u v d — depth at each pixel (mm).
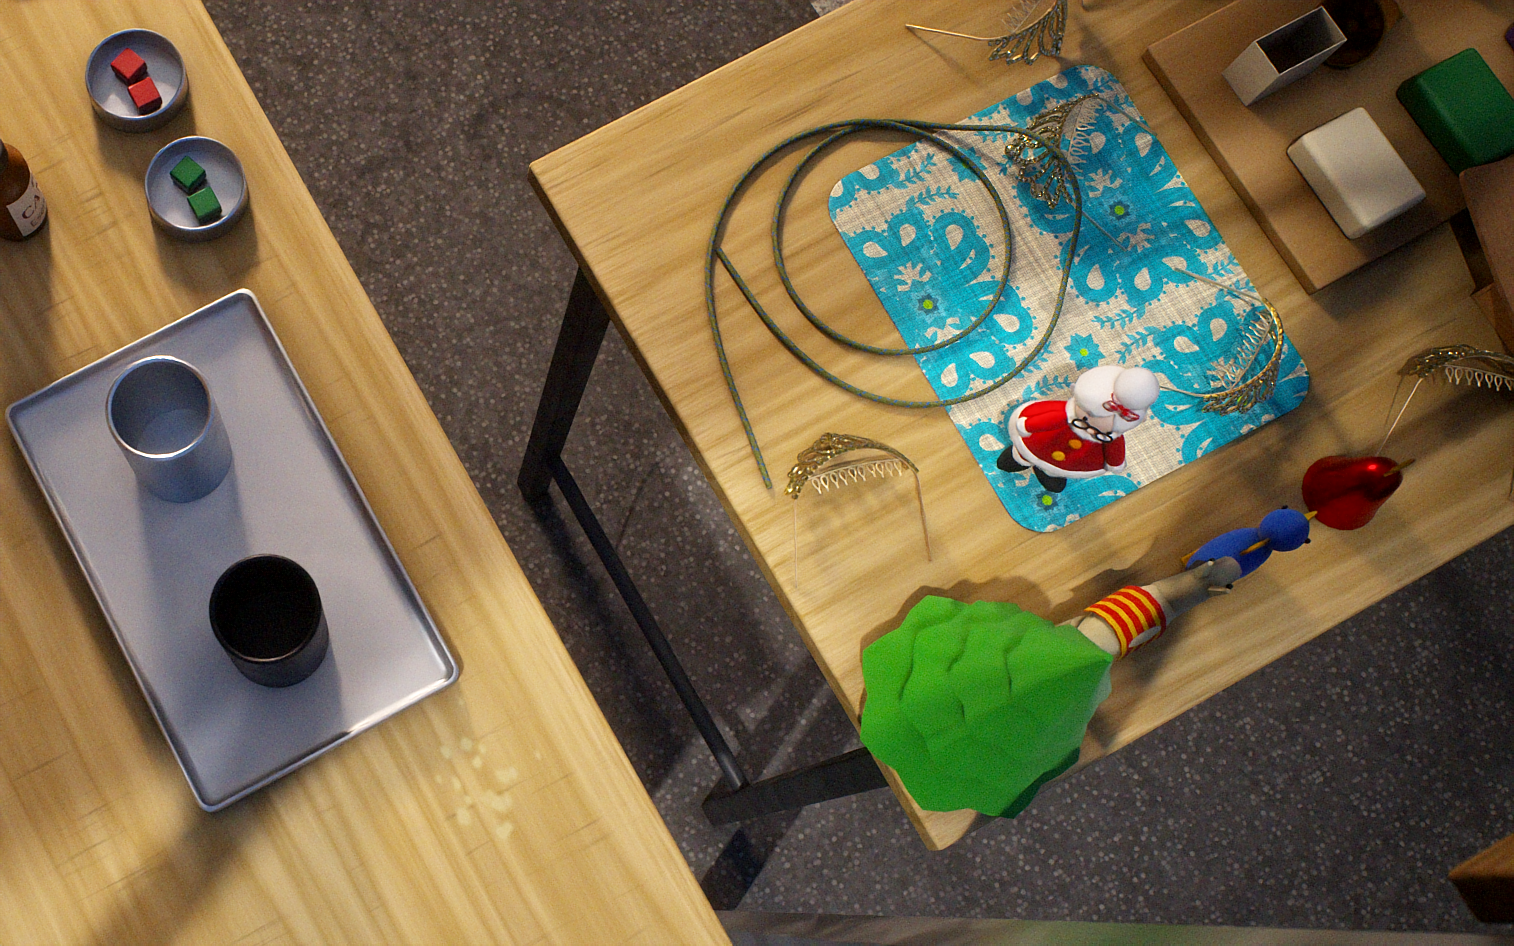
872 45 1046
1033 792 895
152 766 835
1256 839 1670
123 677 845
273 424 872
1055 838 1671
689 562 1738
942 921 901
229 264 896
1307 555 969
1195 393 991
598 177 1026
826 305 1006
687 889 820
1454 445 984
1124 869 1664
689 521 1748
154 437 867
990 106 1034
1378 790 1681
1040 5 1051
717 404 992
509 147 1846
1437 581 1730
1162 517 975
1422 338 1000
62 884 821
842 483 981
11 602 854
